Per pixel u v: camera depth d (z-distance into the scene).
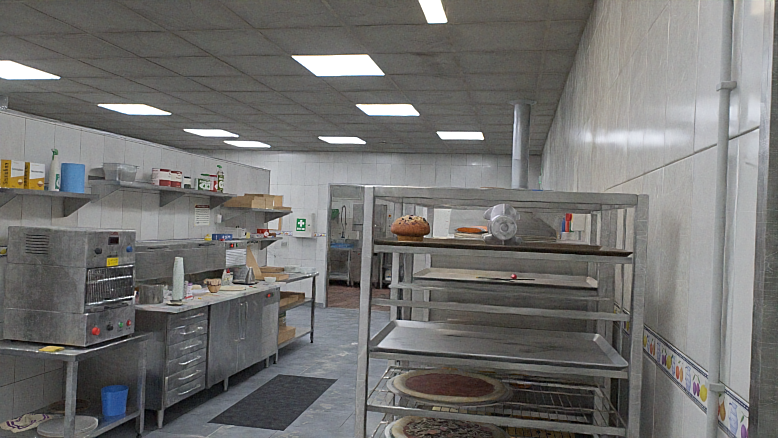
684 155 1.299
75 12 3.648
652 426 1.489
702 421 1.107
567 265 2.277
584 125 3.354
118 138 4.851
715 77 1.112
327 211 10.599
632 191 1.870
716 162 1.016
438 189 1.373
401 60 4.432
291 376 5.912
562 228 3.853
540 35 3.724
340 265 14.416
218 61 4.677
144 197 5.217
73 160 4.368
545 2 3.173
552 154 6.429
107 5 3.500
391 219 14.497
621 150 2.101
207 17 3.641
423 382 1.606
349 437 4.333
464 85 5.133
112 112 7.332
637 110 1.842
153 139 9.906
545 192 1.332
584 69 3.468
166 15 3.635
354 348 7.340
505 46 3.981
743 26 0.979
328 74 4.947
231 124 7.912
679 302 1.292
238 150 10.964
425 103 5.990
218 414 4.715
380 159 10.416
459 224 5.355
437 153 10.205
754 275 0.889
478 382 1.630
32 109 7.352
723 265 1.006
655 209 1.550
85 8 3.568
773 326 0.853
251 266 6.619
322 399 5.216
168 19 3.708
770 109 0.857
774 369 0.852
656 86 1.595
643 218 1.296
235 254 6.111
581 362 1.344
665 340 1.404
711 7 1.152
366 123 7.376
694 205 1.211
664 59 1.517
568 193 1.324
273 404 5.011
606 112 2.507
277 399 5.148
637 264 1.298
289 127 7.962
